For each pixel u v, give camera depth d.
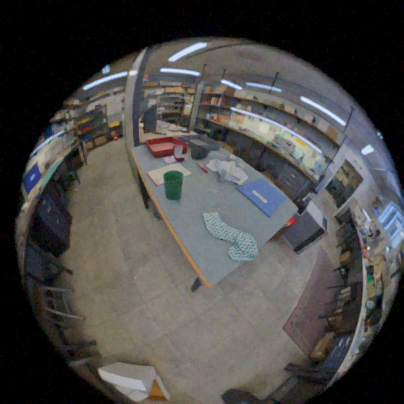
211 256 0.385
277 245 1.469
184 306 0.893
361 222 1.607
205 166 0.694
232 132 2.475
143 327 0.697
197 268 0.354
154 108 0.707
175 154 0.653
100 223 1.084
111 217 1.167
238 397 0.259
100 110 1.307
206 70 1.255
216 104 1.881
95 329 0.488
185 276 1.042
